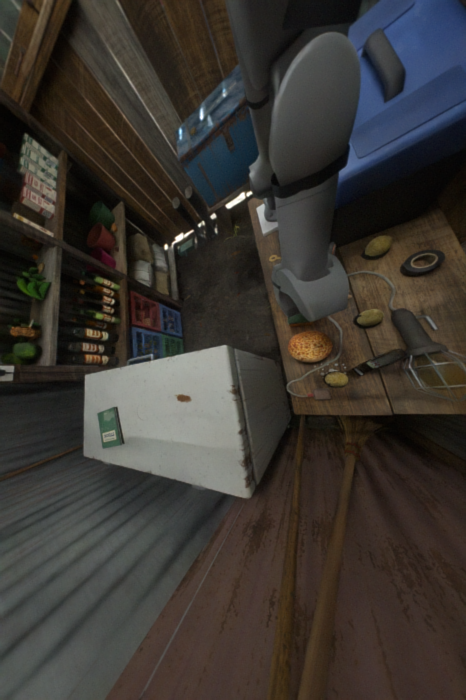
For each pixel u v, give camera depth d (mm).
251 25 95
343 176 260
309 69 103
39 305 950
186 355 533
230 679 204
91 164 1218
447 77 210
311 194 155
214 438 453
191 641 238
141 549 383
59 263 910
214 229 1668
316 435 933
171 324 1705
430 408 312
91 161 1202
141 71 880
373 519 397
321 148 129
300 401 418
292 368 435
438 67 217
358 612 249
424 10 231
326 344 358
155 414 573
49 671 219
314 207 163
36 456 935
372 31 258
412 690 184
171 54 843
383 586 275
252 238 1470
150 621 261
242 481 404
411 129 222
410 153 237
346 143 129
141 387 624
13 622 273
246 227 1513
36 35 754
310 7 91
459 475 512
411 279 344
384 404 343
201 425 478
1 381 641
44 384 1017
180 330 1730
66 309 1204
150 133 1097
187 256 1845
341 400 378
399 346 342
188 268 1817
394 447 736
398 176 264
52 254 930
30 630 263
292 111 116
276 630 204
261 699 185
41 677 215
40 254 1054
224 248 1608
